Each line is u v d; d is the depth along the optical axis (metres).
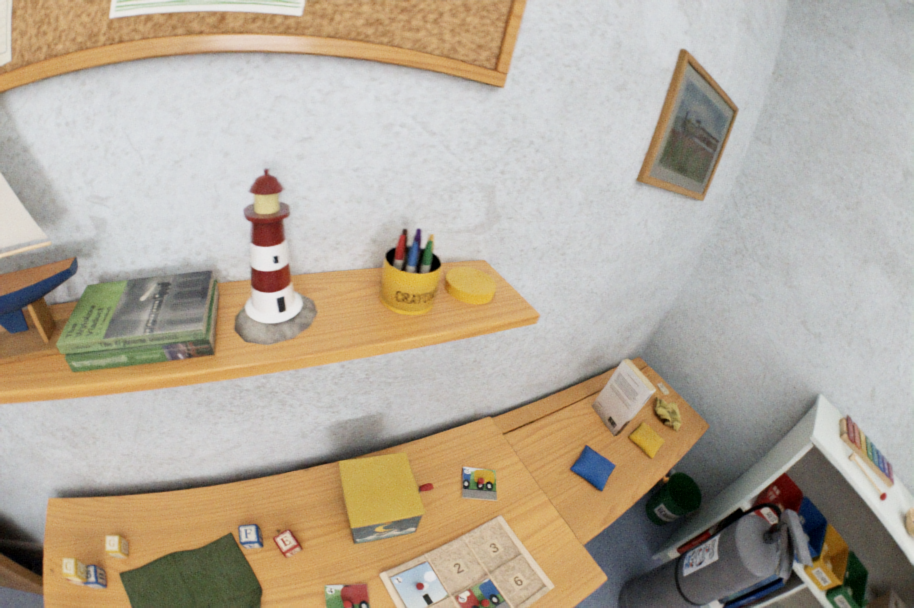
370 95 0.351
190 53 0.214
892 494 0.358
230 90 0.269
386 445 0.810
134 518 0.400
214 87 0.258
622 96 0.524
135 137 0.235
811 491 0.707
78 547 0.275
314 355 0.332
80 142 0.194
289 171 0.357
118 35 0.158
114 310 0.244
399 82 0.357
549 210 0.606
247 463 0.602
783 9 0.575
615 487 0.807
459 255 0.565
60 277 0.189
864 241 0.589
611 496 0.781
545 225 0.624
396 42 0.316
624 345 1.231
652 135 0.623
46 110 0.147
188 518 0.461
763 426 0.935
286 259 0.324
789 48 0.644
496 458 0.796
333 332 0.365
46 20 0.090
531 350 0.870
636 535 1.108
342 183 0.400
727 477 1.050
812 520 0.624
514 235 0.600
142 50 0.182
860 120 0.510
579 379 1.183
